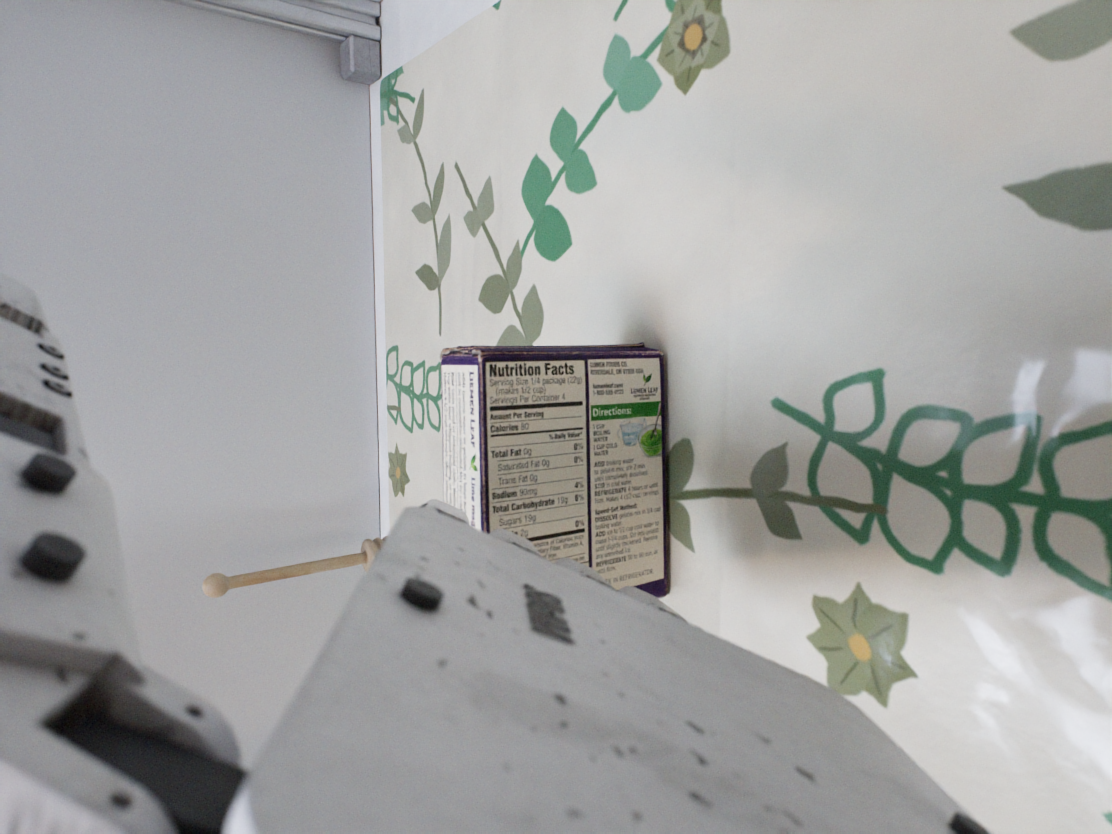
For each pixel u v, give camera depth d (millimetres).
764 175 214
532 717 62
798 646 216
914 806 84
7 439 71
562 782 54
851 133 192
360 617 65
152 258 383
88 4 357
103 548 66
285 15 391
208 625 418
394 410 440
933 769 186
